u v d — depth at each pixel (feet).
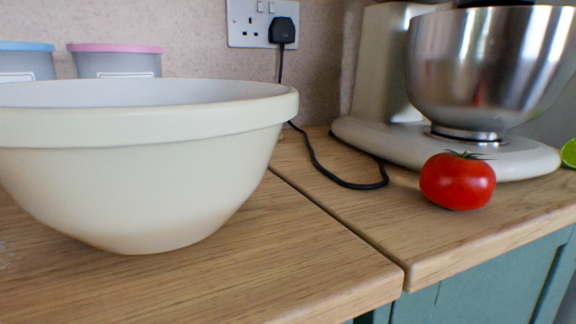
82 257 0.728
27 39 1.445
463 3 1.266
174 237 0.681
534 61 1.051
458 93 1.188
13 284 0.636
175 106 0.466
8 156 0.482
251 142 0.622
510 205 1.042
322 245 0.795
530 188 1.189
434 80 1.237
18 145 0.430
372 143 1.476
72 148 0.439
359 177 1.268
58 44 1.503
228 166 0.608
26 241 0.785
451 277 1.027
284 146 1.701
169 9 1.666
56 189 0.516
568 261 1.525
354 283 0.661
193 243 0.778
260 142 0.653
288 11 1.931
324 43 2.146
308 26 2.054
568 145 1.437
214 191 0.623
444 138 1.372
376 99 1.763
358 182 1.215
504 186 1.204
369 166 1.403
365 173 1.314
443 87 1.218
